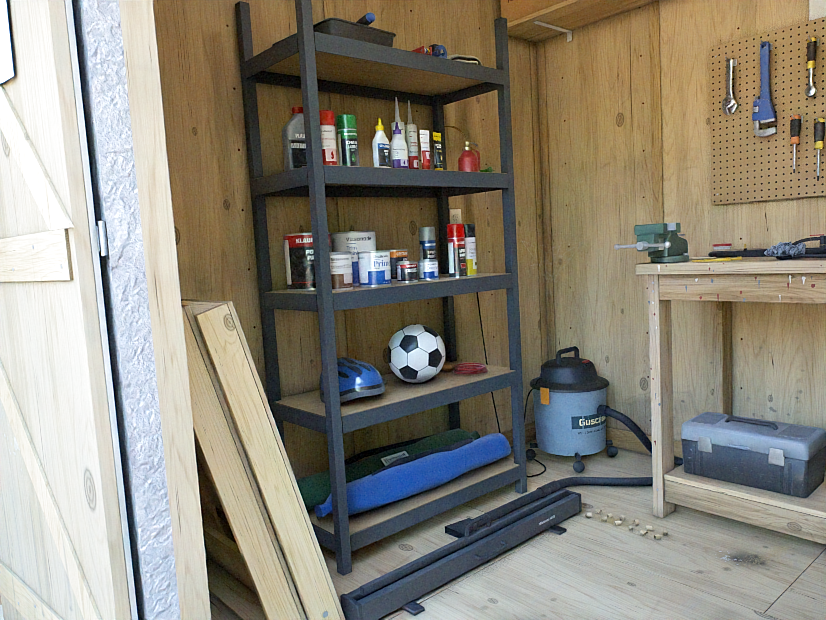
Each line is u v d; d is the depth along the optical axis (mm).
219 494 1494
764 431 2114
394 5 2583
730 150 2516
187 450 1259
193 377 1441
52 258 1175
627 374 2993
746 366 2588
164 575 1238
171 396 1235
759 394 2563
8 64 1214
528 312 3210
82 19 1120
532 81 3156
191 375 1438
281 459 1574
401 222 2648
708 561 1970
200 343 1449
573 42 3014
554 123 3141
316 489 2203
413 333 2329
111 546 1176
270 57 1996
